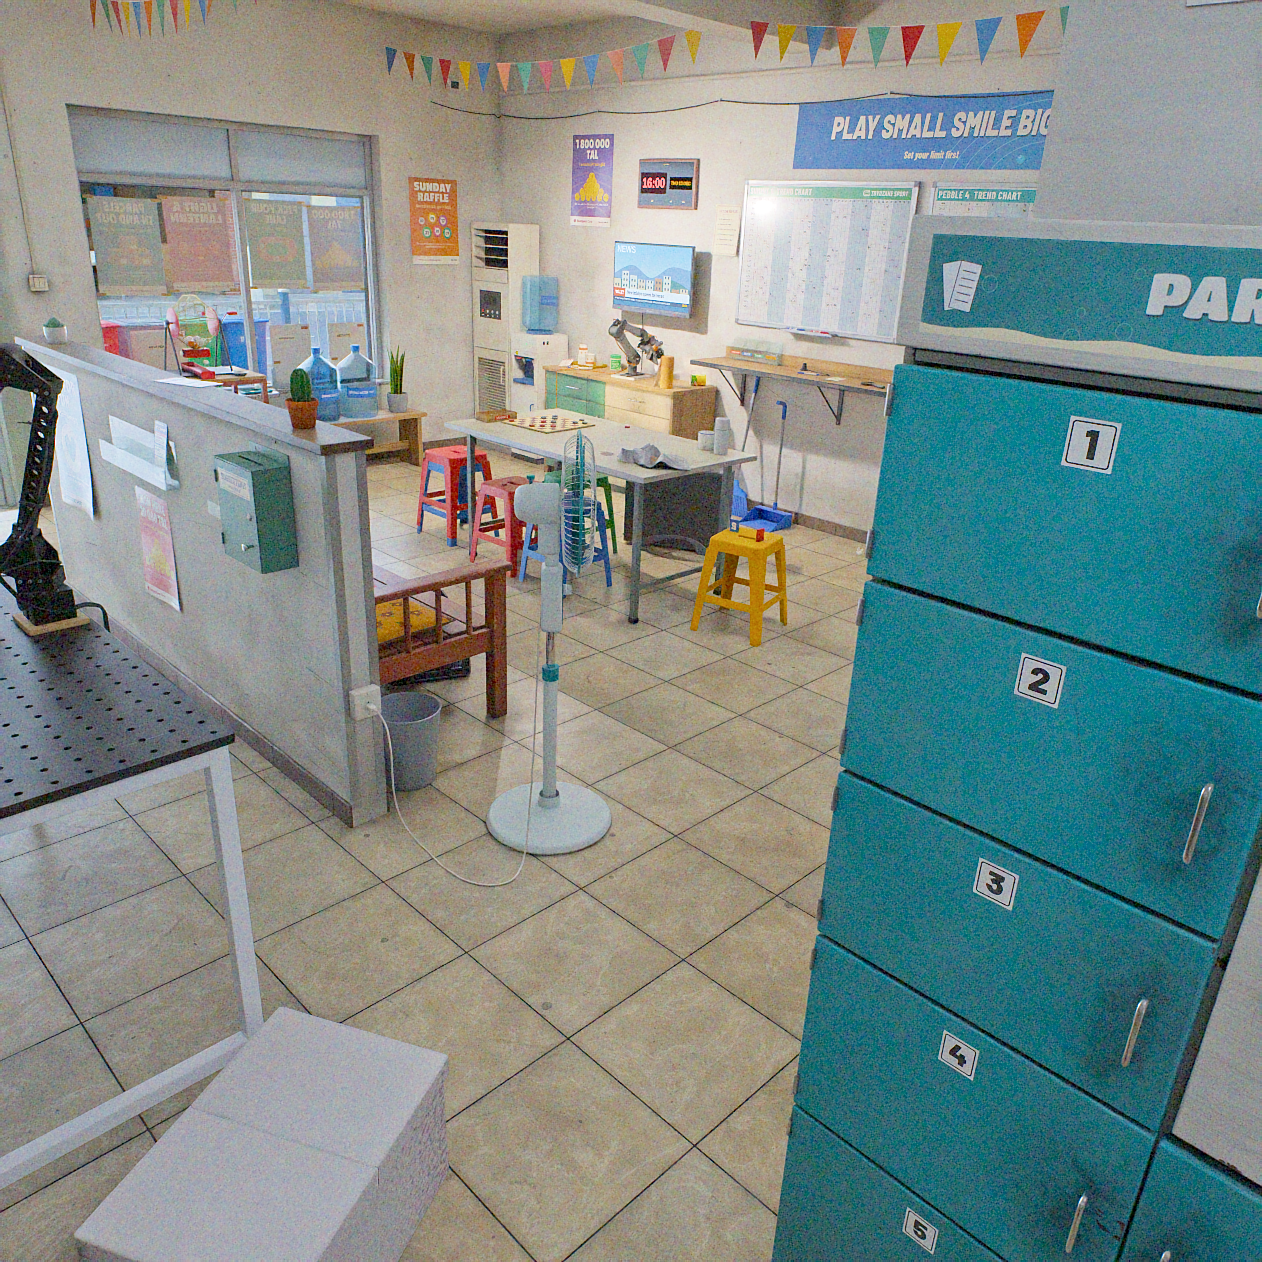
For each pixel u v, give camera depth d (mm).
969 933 1239
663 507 5773
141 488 3696
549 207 7384
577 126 6992
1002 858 1179
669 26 6242
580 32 6766
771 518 6505
